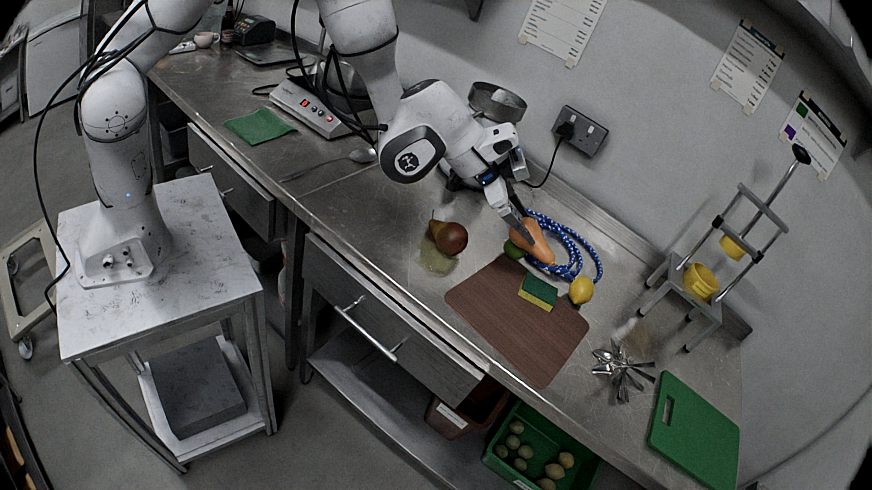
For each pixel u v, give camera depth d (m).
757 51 0.624
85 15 1.388
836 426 0.714
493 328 0.694
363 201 0.848
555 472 1.114
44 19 1.533
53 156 1.675
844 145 0.536
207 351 1.098
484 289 0.761
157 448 0.763
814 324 0.764
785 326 0.841
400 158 0.592
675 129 0.866
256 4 1.551
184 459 0.912
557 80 1.003
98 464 0.830
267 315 1.289
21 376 0.828
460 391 0.705
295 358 1.360
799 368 0.834
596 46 0.891
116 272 0.544
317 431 1.272
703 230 0.928
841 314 0.680
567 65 0.963
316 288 0.849
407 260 0.757
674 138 0.879
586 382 0.666
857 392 0.638
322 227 0.763
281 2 1.455
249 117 0.959
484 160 0.617
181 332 0.579
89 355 0.447
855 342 0.644
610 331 0.790
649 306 0.837
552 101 1.042
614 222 1.068
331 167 0.906
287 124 0.970
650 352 0.780
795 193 0.705
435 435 1.166
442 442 1.155
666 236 1.008
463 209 0.946
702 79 0.760
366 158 0.980
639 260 1.060
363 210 0.826
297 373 1.412
